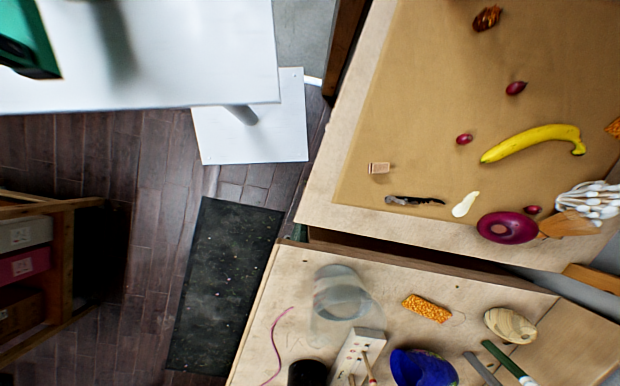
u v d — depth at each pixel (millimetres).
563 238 424
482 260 653
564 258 438
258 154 1216
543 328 473
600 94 345
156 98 334
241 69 322
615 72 336
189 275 1474
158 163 1246
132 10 300
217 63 320
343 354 490
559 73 336
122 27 306
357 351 477
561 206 391
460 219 412
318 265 444
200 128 1175
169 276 1482
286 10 1024
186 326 1612
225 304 1549
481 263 614
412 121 358
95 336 1648
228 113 1151
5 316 1074
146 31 308
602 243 427
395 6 311
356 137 366
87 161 1243
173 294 1528
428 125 360
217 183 1284
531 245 429
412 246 645
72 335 1645
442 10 312
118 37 310
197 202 1318
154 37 310
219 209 1327
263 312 481
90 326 1618
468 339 504
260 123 1166
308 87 1124
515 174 385
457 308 477
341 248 483
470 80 339
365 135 365
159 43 312
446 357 522
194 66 321
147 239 1395
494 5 293
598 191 353
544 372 448
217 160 1227
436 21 316
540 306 475
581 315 425
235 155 1218
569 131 337
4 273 971
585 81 340
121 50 315
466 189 394
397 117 356
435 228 418
